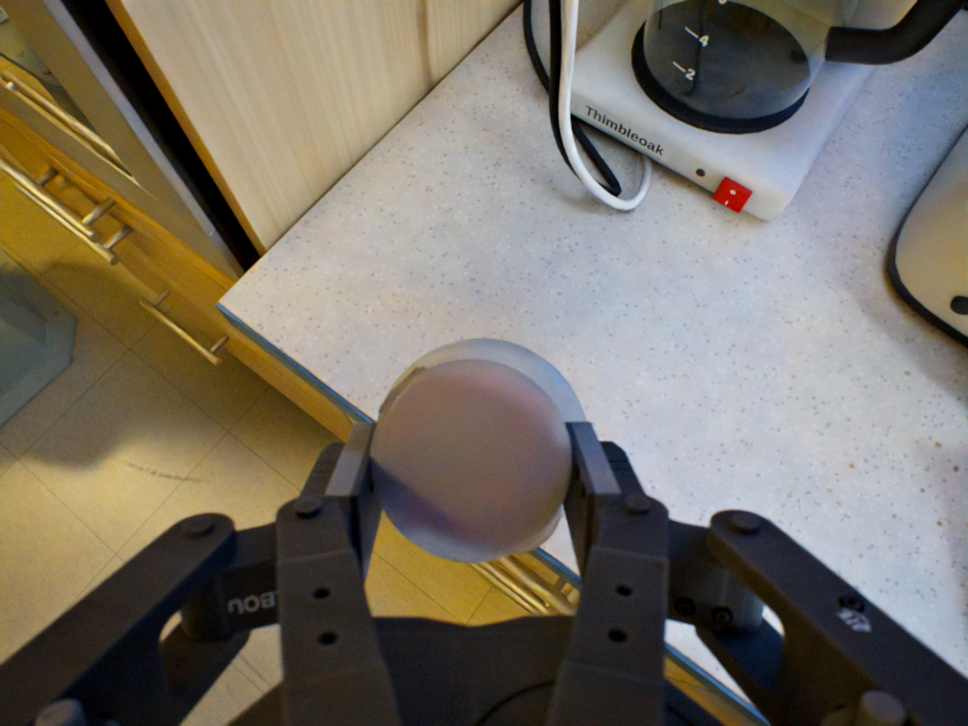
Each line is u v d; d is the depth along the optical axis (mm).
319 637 81
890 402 407
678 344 422
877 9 445
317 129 421
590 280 440
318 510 116
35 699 77
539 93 504
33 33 307
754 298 435
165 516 1225
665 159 456
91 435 1286
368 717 67
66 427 1292
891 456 393
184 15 293
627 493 124
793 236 454
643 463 392
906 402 407
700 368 415
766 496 384
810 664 91
